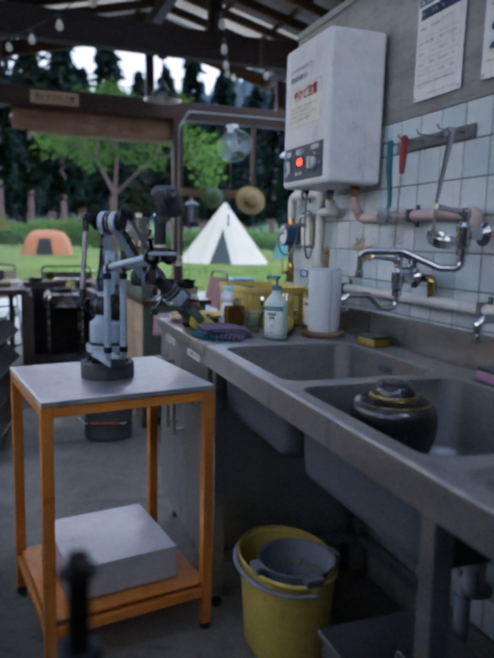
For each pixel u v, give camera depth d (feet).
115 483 9.932
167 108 24.757
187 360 7.253
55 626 5.513
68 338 20.870
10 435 12.220
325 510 7.203
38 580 6.204
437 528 3.022
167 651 5.946
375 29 6.856
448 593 3.102
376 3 6.826
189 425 7.256
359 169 6.629
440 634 3.121
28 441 11.882
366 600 6.849
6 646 5.990
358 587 7.099
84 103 23.693
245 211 26.115
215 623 6.385
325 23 7.931
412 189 6.290
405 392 4.203
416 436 4.086
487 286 5.336
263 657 5.813
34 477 10.125
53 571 5.435
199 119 25.245
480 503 2.621
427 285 5.885
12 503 9.137
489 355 5.252
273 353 6.496
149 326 12.595
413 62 6.231
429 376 5.096
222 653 5.932
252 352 6.415
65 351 20.897
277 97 26.281
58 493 9.513
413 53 6.228
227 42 16.629
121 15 23.978
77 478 10.111
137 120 24.814
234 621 6.424
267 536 6.601
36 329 20.484
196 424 6.965
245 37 16.774
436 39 5.842
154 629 6.271
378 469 3.345
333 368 6.750
